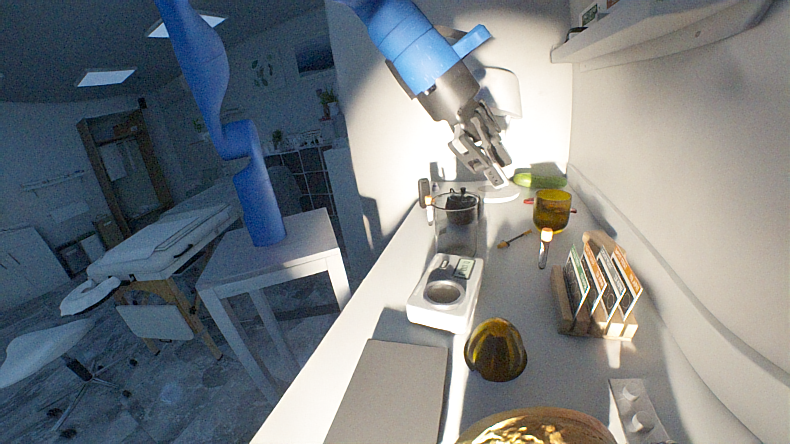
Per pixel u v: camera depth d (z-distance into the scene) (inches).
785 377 6.03
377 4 11.47
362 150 43.47
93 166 121.87
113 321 70.97
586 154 25.75
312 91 117.83
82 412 41.10
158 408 42.85
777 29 6.58
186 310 48.39
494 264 18.70
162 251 44.91
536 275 16.75
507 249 20.18
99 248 122.88
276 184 92.43
